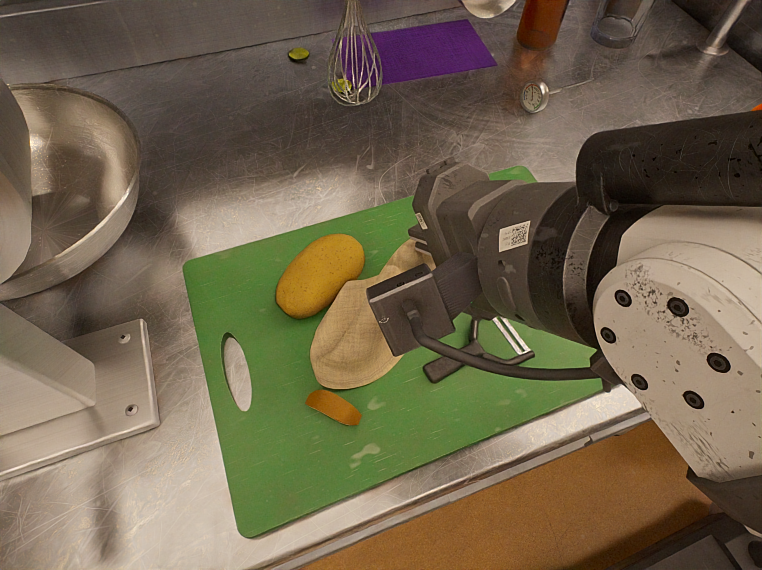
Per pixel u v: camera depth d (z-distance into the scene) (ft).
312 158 2.190
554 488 4.245
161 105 2.350
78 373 1.485
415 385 1.591
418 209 1.124
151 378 1.588
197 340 1.702
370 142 2.255
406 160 2.198
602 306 0.631
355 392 1.573
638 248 0.641
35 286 1.578
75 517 1.403
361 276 1.811
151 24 2.363
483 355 1.616
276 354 1.636
